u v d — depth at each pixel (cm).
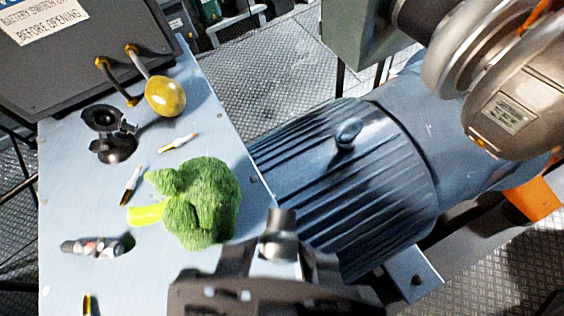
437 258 96.2
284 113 160.5
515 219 97.0
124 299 36.5
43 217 45.4
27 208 154.5
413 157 64.6
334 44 85.1
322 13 82.7
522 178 80.9
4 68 44.6
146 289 36.8
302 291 17.4
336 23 78.4
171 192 29.6
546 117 41.0
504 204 101.0
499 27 48.3
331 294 17.4
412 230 69.2
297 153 67.2
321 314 17.7
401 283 84.0
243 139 155.5
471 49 50.3
